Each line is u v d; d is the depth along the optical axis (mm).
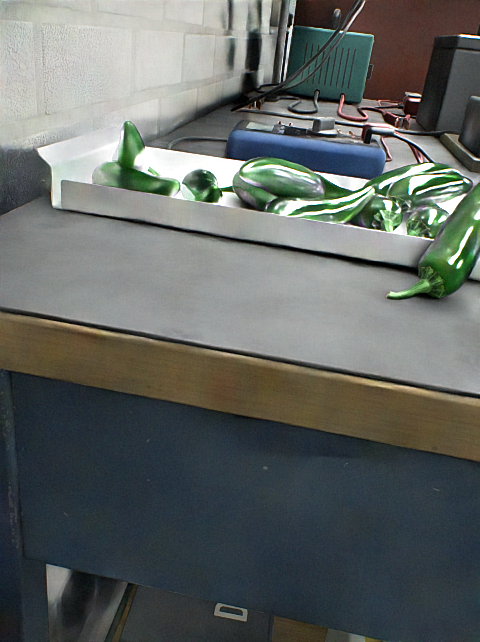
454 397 273
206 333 294
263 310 326
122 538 371
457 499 315
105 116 640
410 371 283
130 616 712
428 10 1657
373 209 453
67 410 334
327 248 414
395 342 309
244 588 372
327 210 432
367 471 317
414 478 313
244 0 1333
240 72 1456
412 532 330
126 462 343
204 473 337
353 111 1369
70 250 375
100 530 371
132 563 379
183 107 963
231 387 290
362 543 339
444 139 1022
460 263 353
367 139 659
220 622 718
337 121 1110
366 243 406
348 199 446
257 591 371
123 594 1172
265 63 1890
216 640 696
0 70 428
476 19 1656
